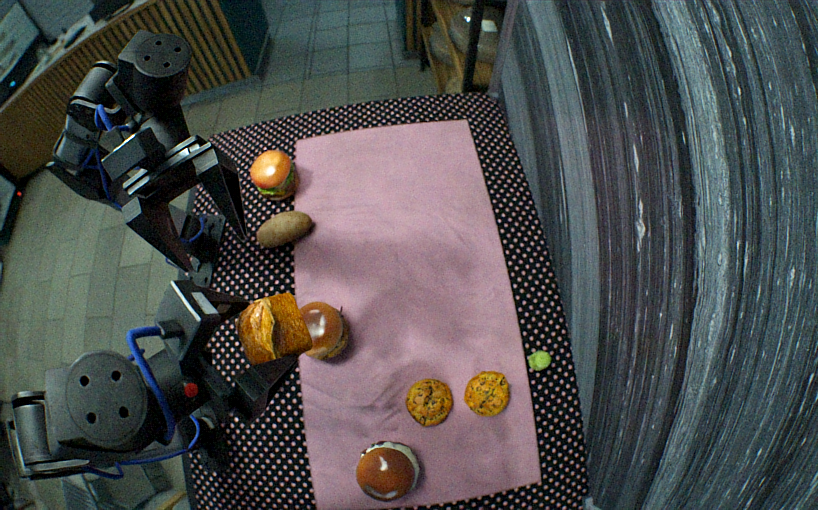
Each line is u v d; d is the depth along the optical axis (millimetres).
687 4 192
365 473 494
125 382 147
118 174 204
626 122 377
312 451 597
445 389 614
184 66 229
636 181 385
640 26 281
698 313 290
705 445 253
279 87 1918
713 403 253
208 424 581
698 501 237
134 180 260
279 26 2203
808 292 132
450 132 836
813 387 113
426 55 1926
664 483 316
